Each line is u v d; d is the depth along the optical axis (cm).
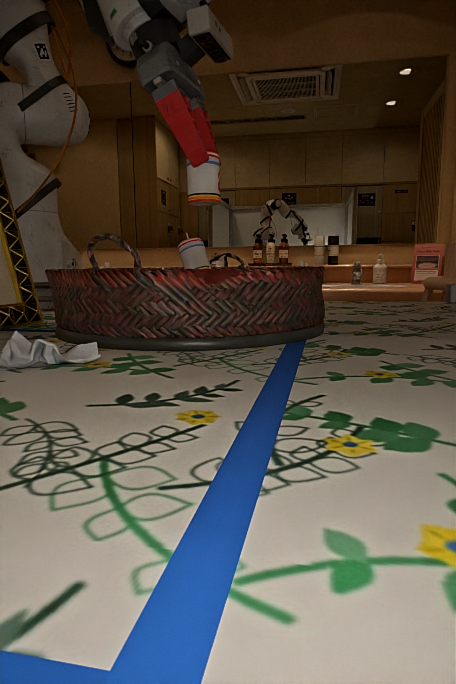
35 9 90.0
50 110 93.8
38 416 26.1
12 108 91.2
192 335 45.3
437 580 12.3
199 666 9.7
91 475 18.7
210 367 38.0
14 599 11.8
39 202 95.5
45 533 14.7
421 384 32.1
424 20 265.6
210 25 51.1
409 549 13.7
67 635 10.6
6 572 12.8
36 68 91.4
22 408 27.6
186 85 56.8
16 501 16.7
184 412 26.5
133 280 44.5
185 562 13.1
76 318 49.0
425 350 44.4
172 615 11.1
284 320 48.3
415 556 13.3
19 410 27.2
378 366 37.8
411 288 222.9
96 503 16.5
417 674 9.5
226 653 10.1
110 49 297.3
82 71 307.1
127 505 16.3
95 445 21.8
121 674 9.6
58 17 304.7
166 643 10.3
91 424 24.7
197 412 26.5
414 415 25.6
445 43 265.4
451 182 275.7
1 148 92.0
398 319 68.7
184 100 55.3
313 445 21.5
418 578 12.4
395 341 49.6
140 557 13.4
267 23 281.5
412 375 34.7
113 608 11.4
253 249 303.7
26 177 93.8
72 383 33.3
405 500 16.5
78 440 22.4
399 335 53.7
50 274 53.5
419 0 264.6
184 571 12.7
